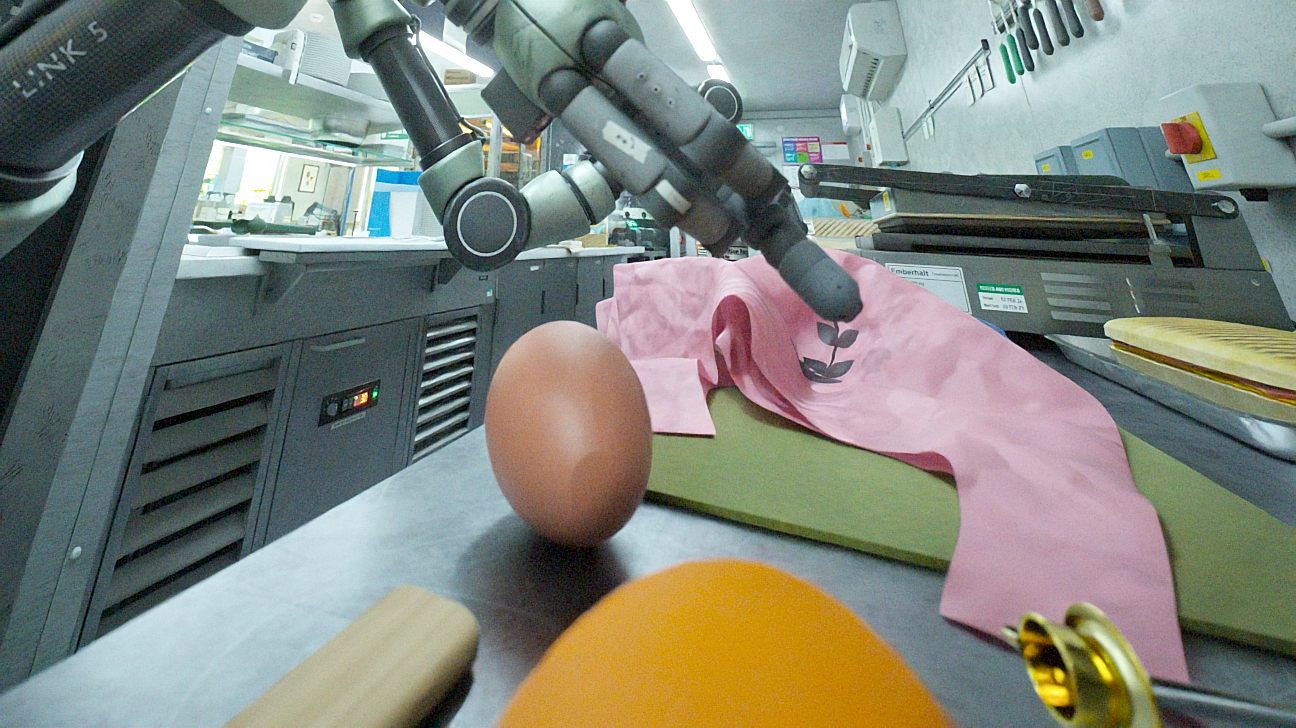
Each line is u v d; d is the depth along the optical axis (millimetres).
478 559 162
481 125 3271
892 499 206
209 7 213
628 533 180
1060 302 561
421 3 236
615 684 64
